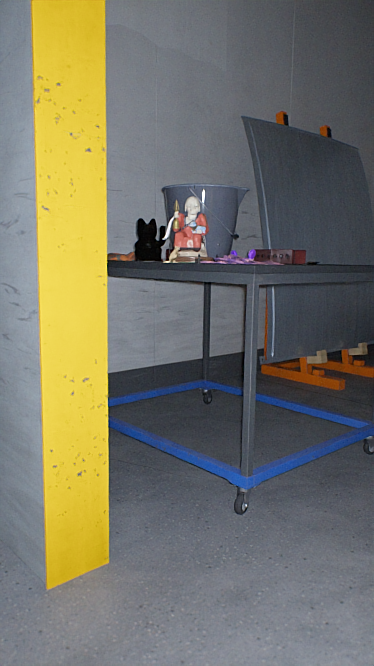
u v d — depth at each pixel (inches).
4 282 47.62
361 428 76.06
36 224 42.04
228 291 125.42
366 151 158.74
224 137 118.56
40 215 41.39
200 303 119.68
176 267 62.78
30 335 44.60
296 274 59.85
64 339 44.13
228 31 115.57
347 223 132.54
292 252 74.35
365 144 157.91
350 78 148.66
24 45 40.94
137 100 101.86
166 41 104.77
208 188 72.72
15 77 42.53
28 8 39.96
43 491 45.36
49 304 42.82
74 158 42.77
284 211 116.40
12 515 50.98
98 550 49.17
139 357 109.70
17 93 42.52
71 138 42.39
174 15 105.33
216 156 117.60
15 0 41.39
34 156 41.30
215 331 124.06
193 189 72.52
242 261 60.94
